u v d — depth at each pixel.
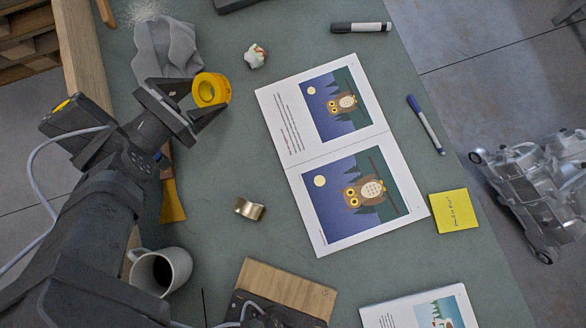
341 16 0.613
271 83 0.593
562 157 1.201
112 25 0.631
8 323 0.125
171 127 0.386
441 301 0.483
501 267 0.497
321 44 0.603
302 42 0.607
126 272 0.473
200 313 0.513
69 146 0.334
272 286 0.505
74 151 0.340
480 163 1.262
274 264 0.522
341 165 0.545
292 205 0.541
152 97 0.397
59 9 0.542
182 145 0.578
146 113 0.396
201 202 0.553
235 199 0.550
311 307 0.494
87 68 0.559
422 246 0.512
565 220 1.124
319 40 0.605
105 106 0.577
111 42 0.636
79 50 0.553
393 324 0.481
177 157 0.574
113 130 0.334
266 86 0.579
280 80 0.593
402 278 0.504
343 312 0.499
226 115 0.585
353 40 0.601
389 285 0.503
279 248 0.527
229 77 0.601
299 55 0.601
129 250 0.471
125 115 0.599
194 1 0.644
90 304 0.143
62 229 0.209
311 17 0.617
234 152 0.568
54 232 0.214
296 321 0.482
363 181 0.536
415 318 0.481
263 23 0.622
